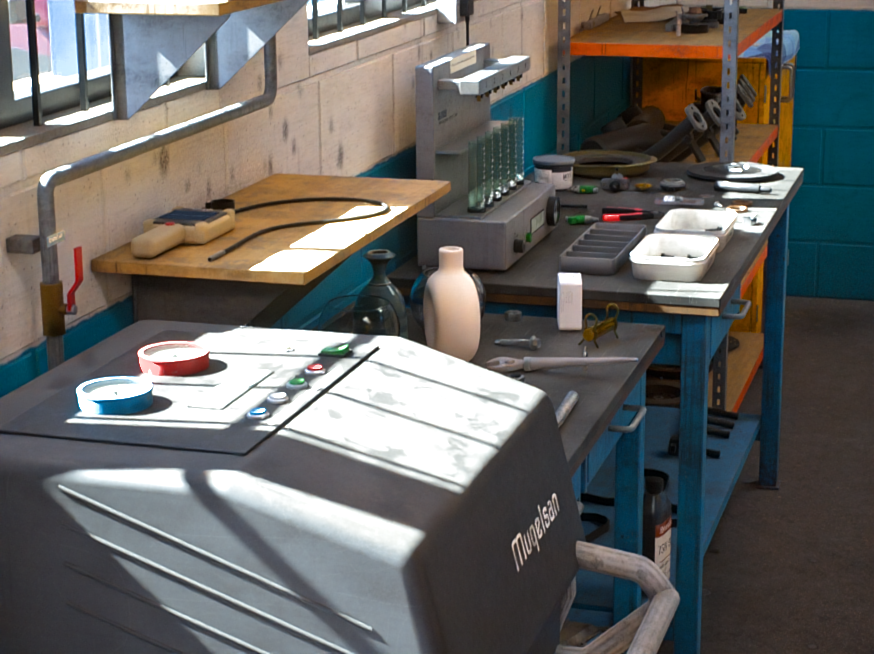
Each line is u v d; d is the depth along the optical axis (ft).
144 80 8.897
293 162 11.299
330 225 9.543
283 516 6.197
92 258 8.869
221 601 6.339
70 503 6.421
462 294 11.111
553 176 15.706
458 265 11.231
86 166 8.289
